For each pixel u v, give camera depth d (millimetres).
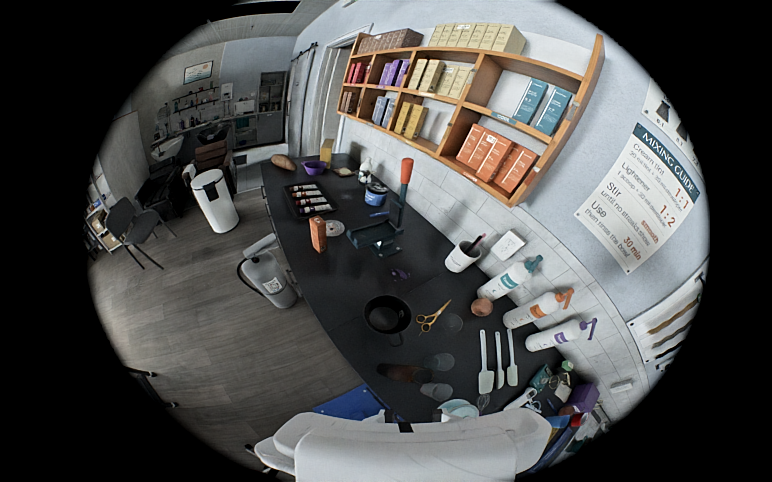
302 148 2279
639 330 172
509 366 426
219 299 1009
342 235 700
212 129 1494
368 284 576
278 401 621
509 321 535
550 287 500
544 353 467
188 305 826
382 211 863
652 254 180
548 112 261
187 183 1164
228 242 1405
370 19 486
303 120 1955
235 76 1565
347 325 460
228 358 712
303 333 1086
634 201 215
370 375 364
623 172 221
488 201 614
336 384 862
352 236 570
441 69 416
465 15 224
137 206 1031
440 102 577
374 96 744
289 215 705
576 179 353
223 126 1585
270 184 825
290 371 838
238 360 739
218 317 904
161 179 1009
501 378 381
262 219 1737
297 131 2088
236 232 1516
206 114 1810
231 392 511
